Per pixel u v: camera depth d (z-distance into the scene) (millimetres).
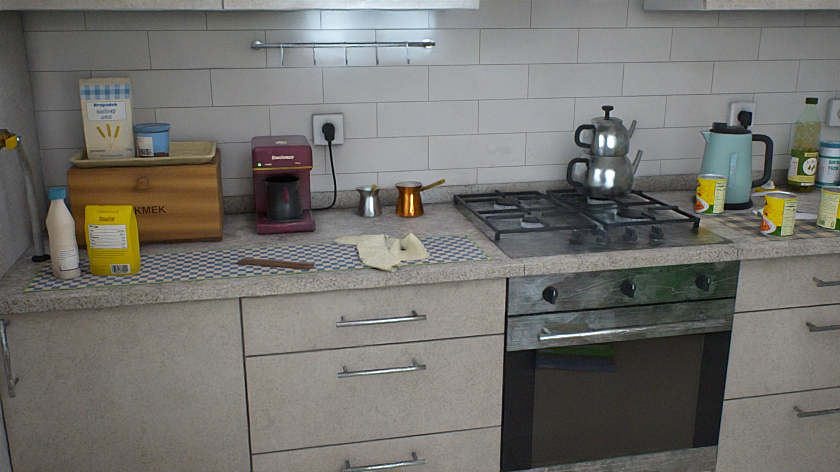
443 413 1853
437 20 2177
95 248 1655
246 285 1633
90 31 1996
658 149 2431
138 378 1669
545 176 2374
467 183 2327
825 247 1922
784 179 2550
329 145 2167
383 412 1817
